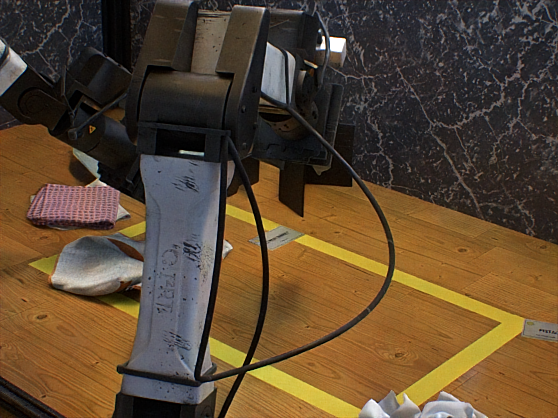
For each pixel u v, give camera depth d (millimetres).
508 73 1548
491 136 1597
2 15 1884
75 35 2019
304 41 1140
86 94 1326
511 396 1199
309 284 1433
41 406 1115
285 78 1013
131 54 2087
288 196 1662
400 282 1447
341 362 1254
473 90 1595
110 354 1253
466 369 1248
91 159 1755
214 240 866
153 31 847
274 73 998
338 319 1348
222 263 1483
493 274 1479
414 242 1567
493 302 1404
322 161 1242
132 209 1644
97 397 1170
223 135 803
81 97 1328
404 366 1250
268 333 1310
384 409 1146
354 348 1284
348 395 1190
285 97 1027
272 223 1612
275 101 960
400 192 1743
